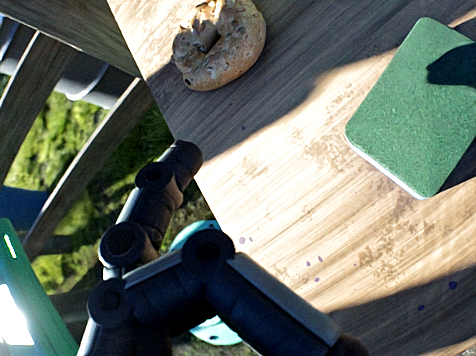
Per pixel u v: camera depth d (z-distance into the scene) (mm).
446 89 134
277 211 208
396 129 146
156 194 117
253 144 224
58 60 729
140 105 1072
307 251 193
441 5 164
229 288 78
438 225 155
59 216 1338
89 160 1153
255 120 226
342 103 194
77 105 1952
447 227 152
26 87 728
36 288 484
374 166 179
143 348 76
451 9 160
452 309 142
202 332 1157
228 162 233
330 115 197
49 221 1321
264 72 228
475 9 151
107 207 1615
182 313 96
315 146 200
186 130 259
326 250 187
